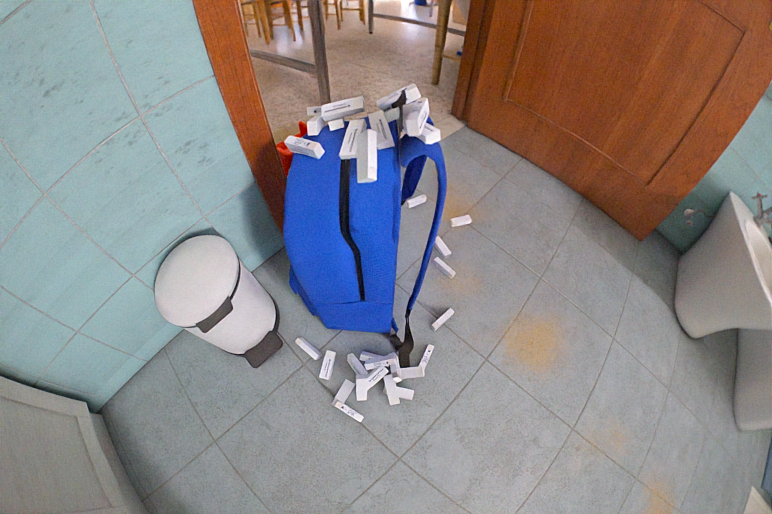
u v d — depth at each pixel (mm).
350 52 1725
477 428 512
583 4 462
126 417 449
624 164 701
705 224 641
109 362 430
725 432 364
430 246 404
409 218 822
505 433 502
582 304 673
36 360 241
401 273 720
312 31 847
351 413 506
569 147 833
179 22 229
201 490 392
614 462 425
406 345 586
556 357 594
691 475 331
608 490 385
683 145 491
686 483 322
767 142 281
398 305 672
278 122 1133
